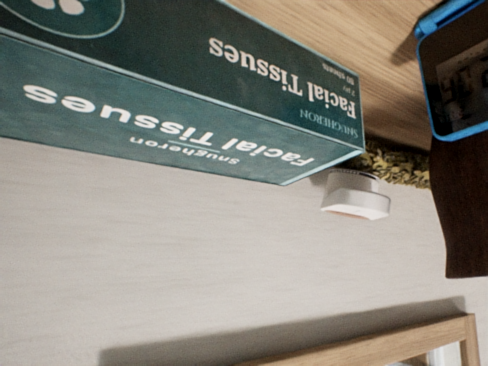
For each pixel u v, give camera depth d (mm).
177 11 177
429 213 649
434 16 212
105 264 298
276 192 429
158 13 170
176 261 338
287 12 211
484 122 205
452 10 206
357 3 207
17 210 266
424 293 600
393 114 356
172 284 332
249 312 381
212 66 187
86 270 289
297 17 215
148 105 182
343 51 251
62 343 272
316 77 245
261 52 213
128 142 226
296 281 428
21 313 259
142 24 164
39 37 136
